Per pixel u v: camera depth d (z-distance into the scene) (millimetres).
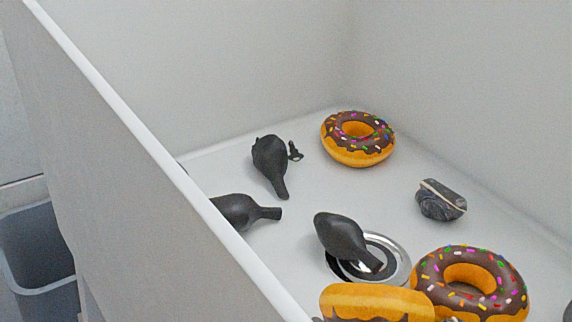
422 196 713
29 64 520
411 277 610
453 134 779
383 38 847
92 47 682
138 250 382
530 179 701
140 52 715
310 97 888
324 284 631
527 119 687
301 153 798
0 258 952
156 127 772
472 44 726
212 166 799
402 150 832
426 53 787
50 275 1135
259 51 804
